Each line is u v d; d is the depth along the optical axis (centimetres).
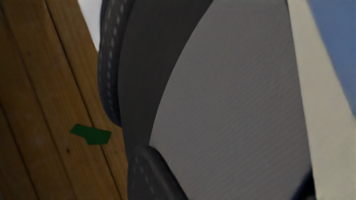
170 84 11.2
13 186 141.3
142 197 11.4
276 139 7.7
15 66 136.9
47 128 137.8
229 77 9.3
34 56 135.8
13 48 136.4
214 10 10.8
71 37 133.7
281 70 8.2
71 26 133.4
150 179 10.8
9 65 137.1
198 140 9.6
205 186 9.1
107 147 136.0
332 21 5.1
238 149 8.4
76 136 136.9
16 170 140.5
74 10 132.8
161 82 12.2
